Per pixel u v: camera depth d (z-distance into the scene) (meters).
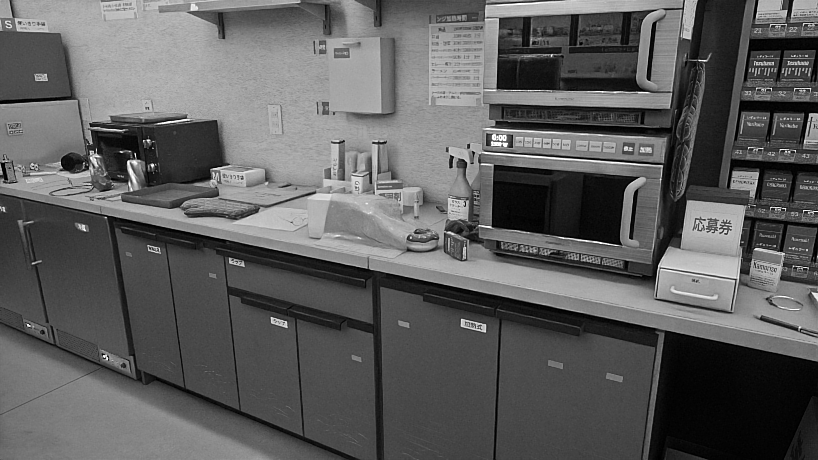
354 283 1.578
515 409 1.451
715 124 1.594
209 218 1.925
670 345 1.427
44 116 2.957
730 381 1.731
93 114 3.078
